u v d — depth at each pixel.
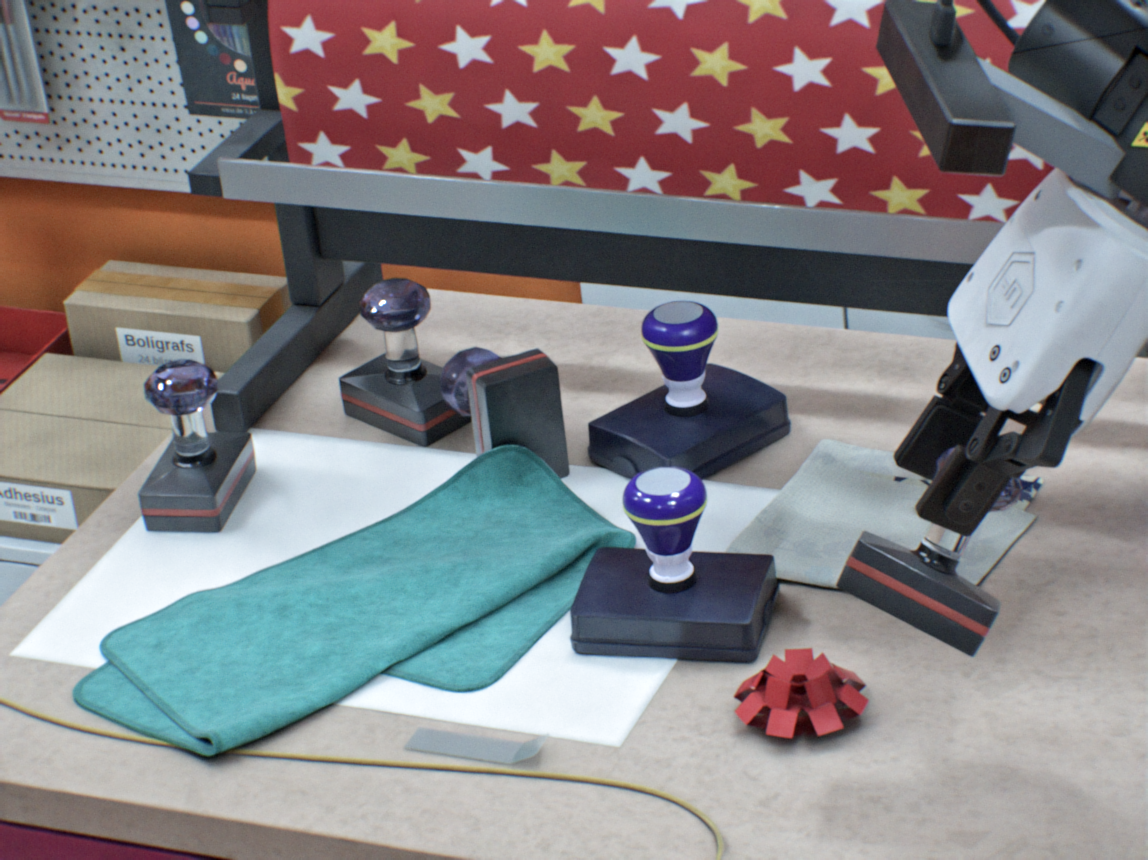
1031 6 1.753
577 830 1.631
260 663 1.782
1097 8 1.487
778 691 1.674
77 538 1.928
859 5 1.788
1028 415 1.543
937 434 1.600
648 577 1.771
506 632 1.789
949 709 1.689
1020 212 1.565
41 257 3.660
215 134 3.449
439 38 1.885
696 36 1.824
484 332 2.103
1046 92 1.516
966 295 1.579
